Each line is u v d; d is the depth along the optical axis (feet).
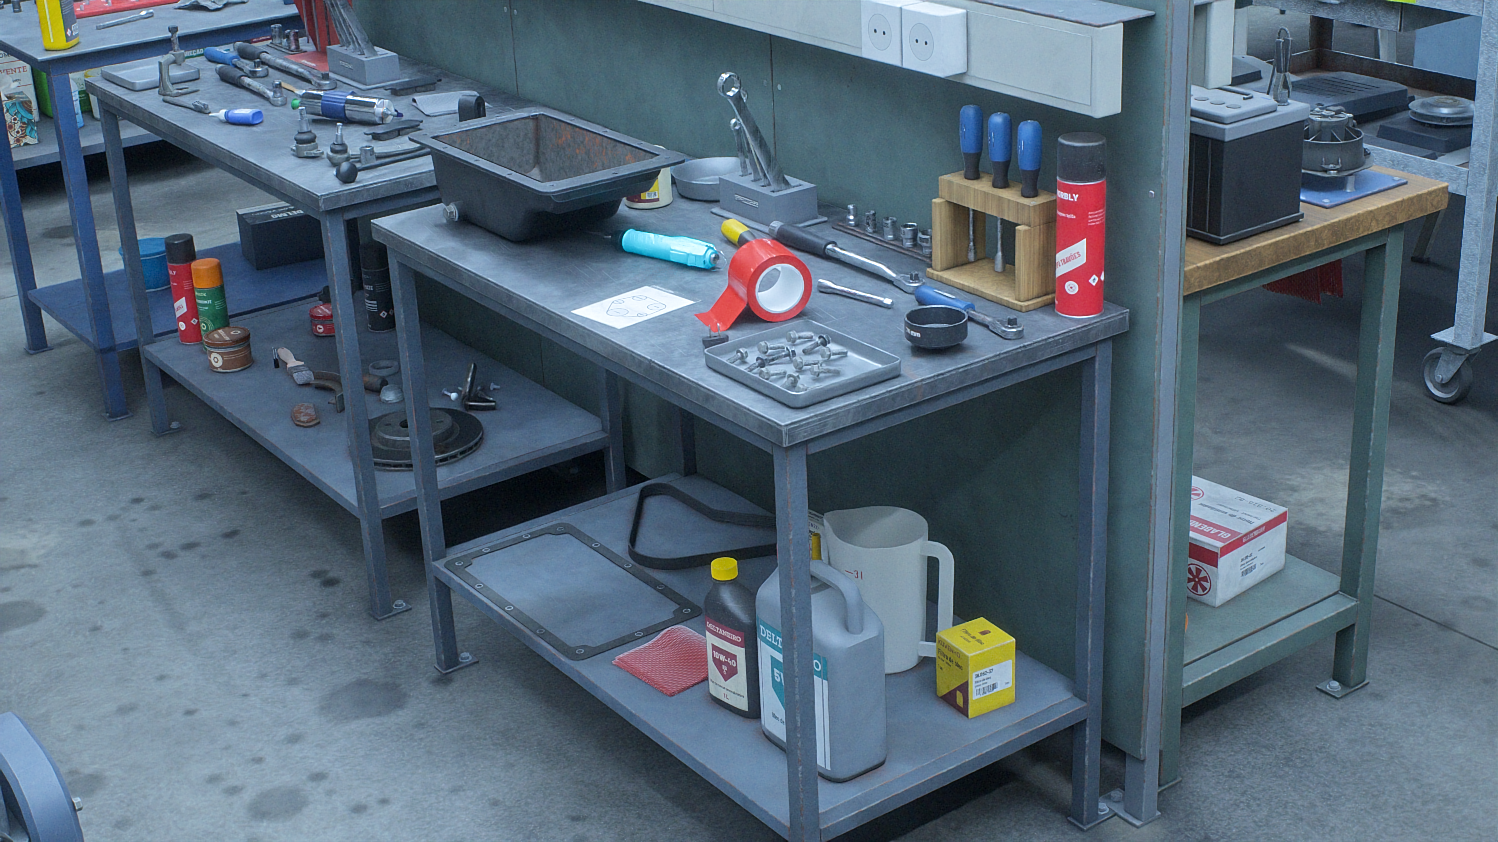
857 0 9.448
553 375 13.711
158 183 21.323
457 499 13.769
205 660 11.873
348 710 11.282
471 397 13.526
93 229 14.809
